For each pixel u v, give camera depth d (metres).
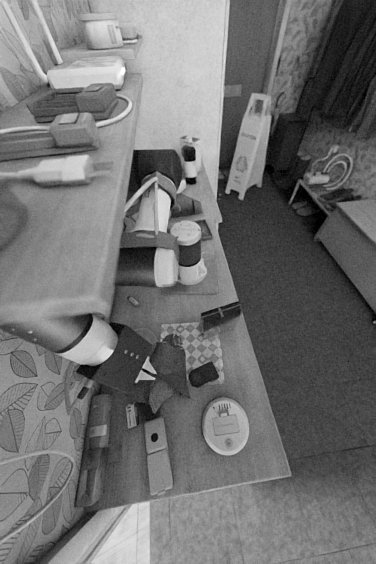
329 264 1.744
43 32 0.449
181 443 0.432
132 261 0.248
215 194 1.624
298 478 0.949
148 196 0.308
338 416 1.091
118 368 0.297
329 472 0.958
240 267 1.751
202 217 0.947
